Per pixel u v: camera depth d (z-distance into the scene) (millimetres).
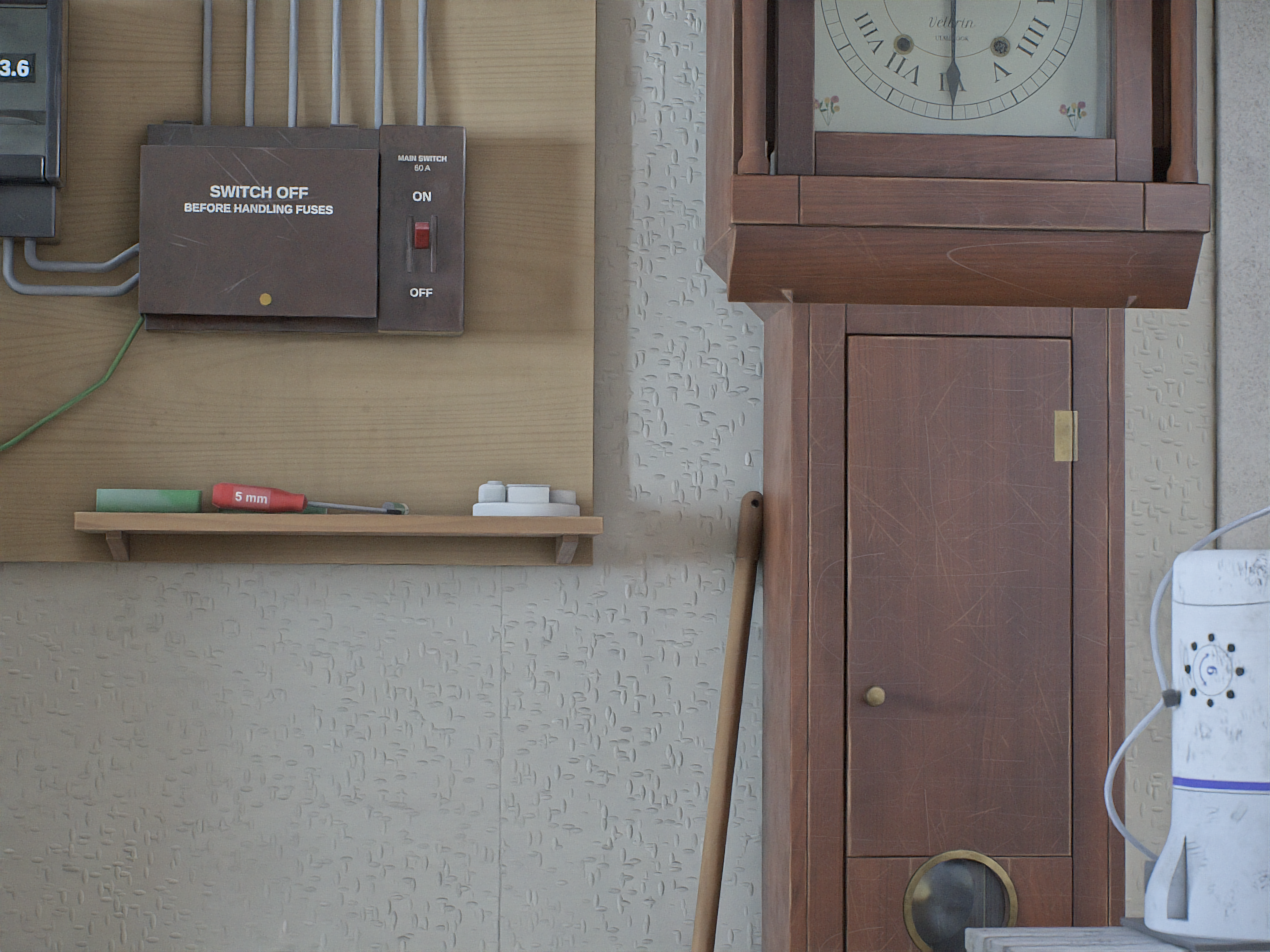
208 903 3132
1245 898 2167
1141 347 3250
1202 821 2213
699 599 3193
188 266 3058
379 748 3155
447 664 3165
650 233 3205
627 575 3187
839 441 2988
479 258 3166
